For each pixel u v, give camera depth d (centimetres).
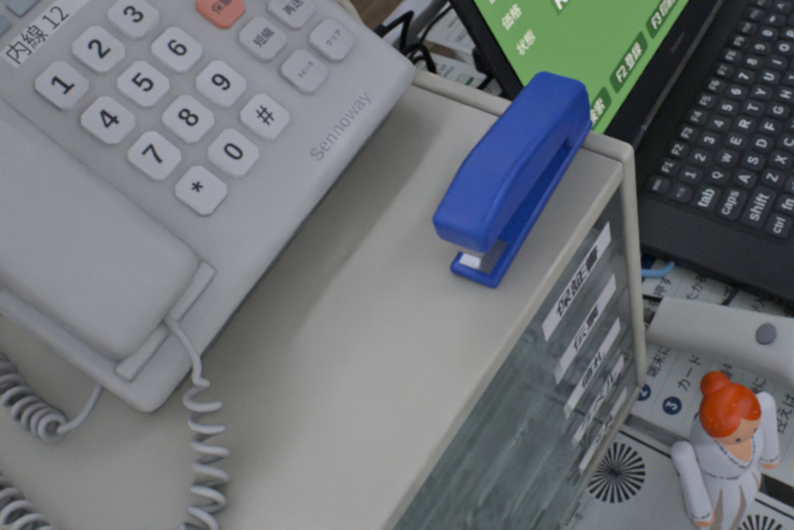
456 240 33.3
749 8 77.8
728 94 71.8
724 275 61.8
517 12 57.7
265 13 37.6
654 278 65.0
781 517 53.2
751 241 63.1
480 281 35.3
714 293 63.6
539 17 59.5
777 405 57.7
